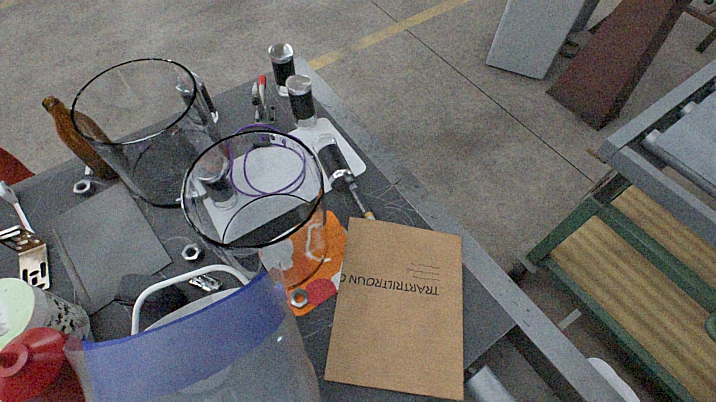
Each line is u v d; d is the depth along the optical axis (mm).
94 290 649
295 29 2539
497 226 1782
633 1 1656
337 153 751
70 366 435
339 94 2224
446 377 584
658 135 951
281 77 851
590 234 1529
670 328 1338
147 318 628
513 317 638
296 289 640
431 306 642
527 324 632
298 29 2540
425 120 2126
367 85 2267
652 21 1634
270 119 856
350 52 2422
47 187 760
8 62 2333
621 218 1096
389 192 765
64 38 2460
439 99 2214
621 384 1196
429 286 659
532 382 655
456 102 2204
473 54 2431
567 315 1569
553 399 642
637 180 935
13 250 688
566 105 2190
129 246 692
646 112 999
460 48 2460
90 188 745
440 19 2621
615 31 1777
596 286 1415
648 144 963
